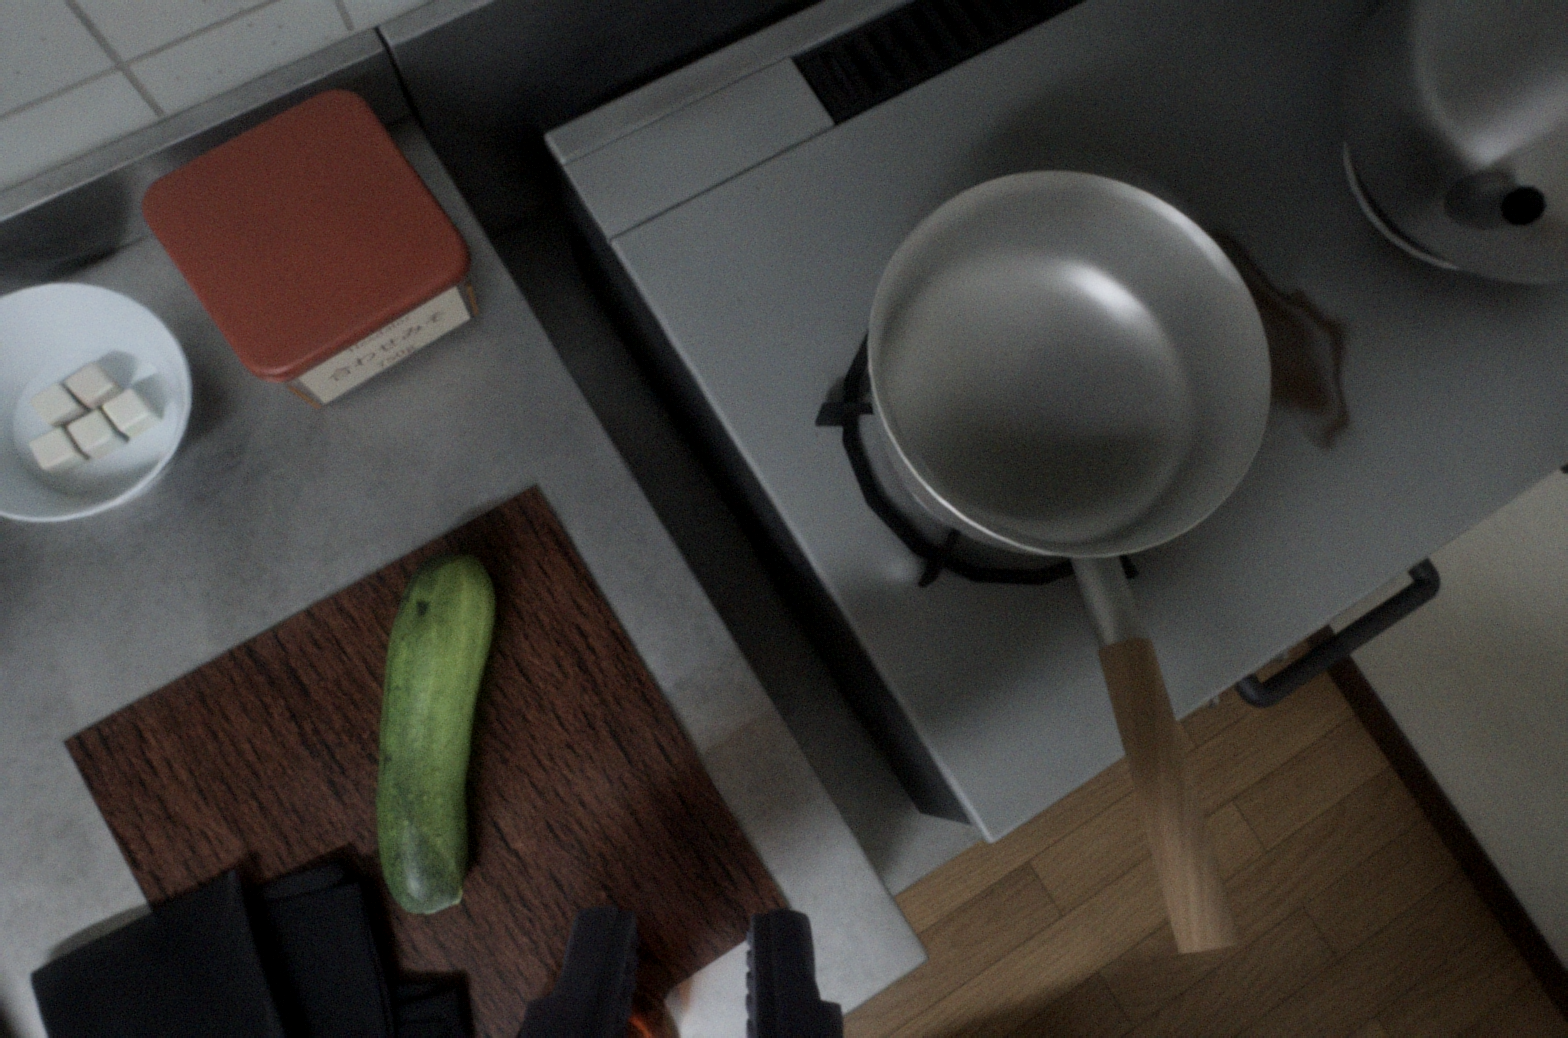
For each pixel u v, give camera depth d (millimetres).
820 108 648
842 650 669
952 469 575
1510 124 551
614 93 722
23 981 525
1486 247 597
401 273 530
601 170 627
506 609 577
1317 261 660
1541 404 656
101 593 562
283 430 587
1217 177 665
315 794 550
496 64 631
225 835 542
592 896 553
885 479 608
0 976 524
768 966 196
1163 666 602
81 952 517
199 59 534
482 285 614
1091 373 593
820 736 756
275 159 535
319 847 545
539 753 564
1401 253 667
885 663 588
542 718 568
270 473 582
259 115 565
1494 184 534
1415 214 606
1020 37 671
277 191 532
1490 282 669
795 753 580
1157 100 671
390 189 538
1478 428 649
